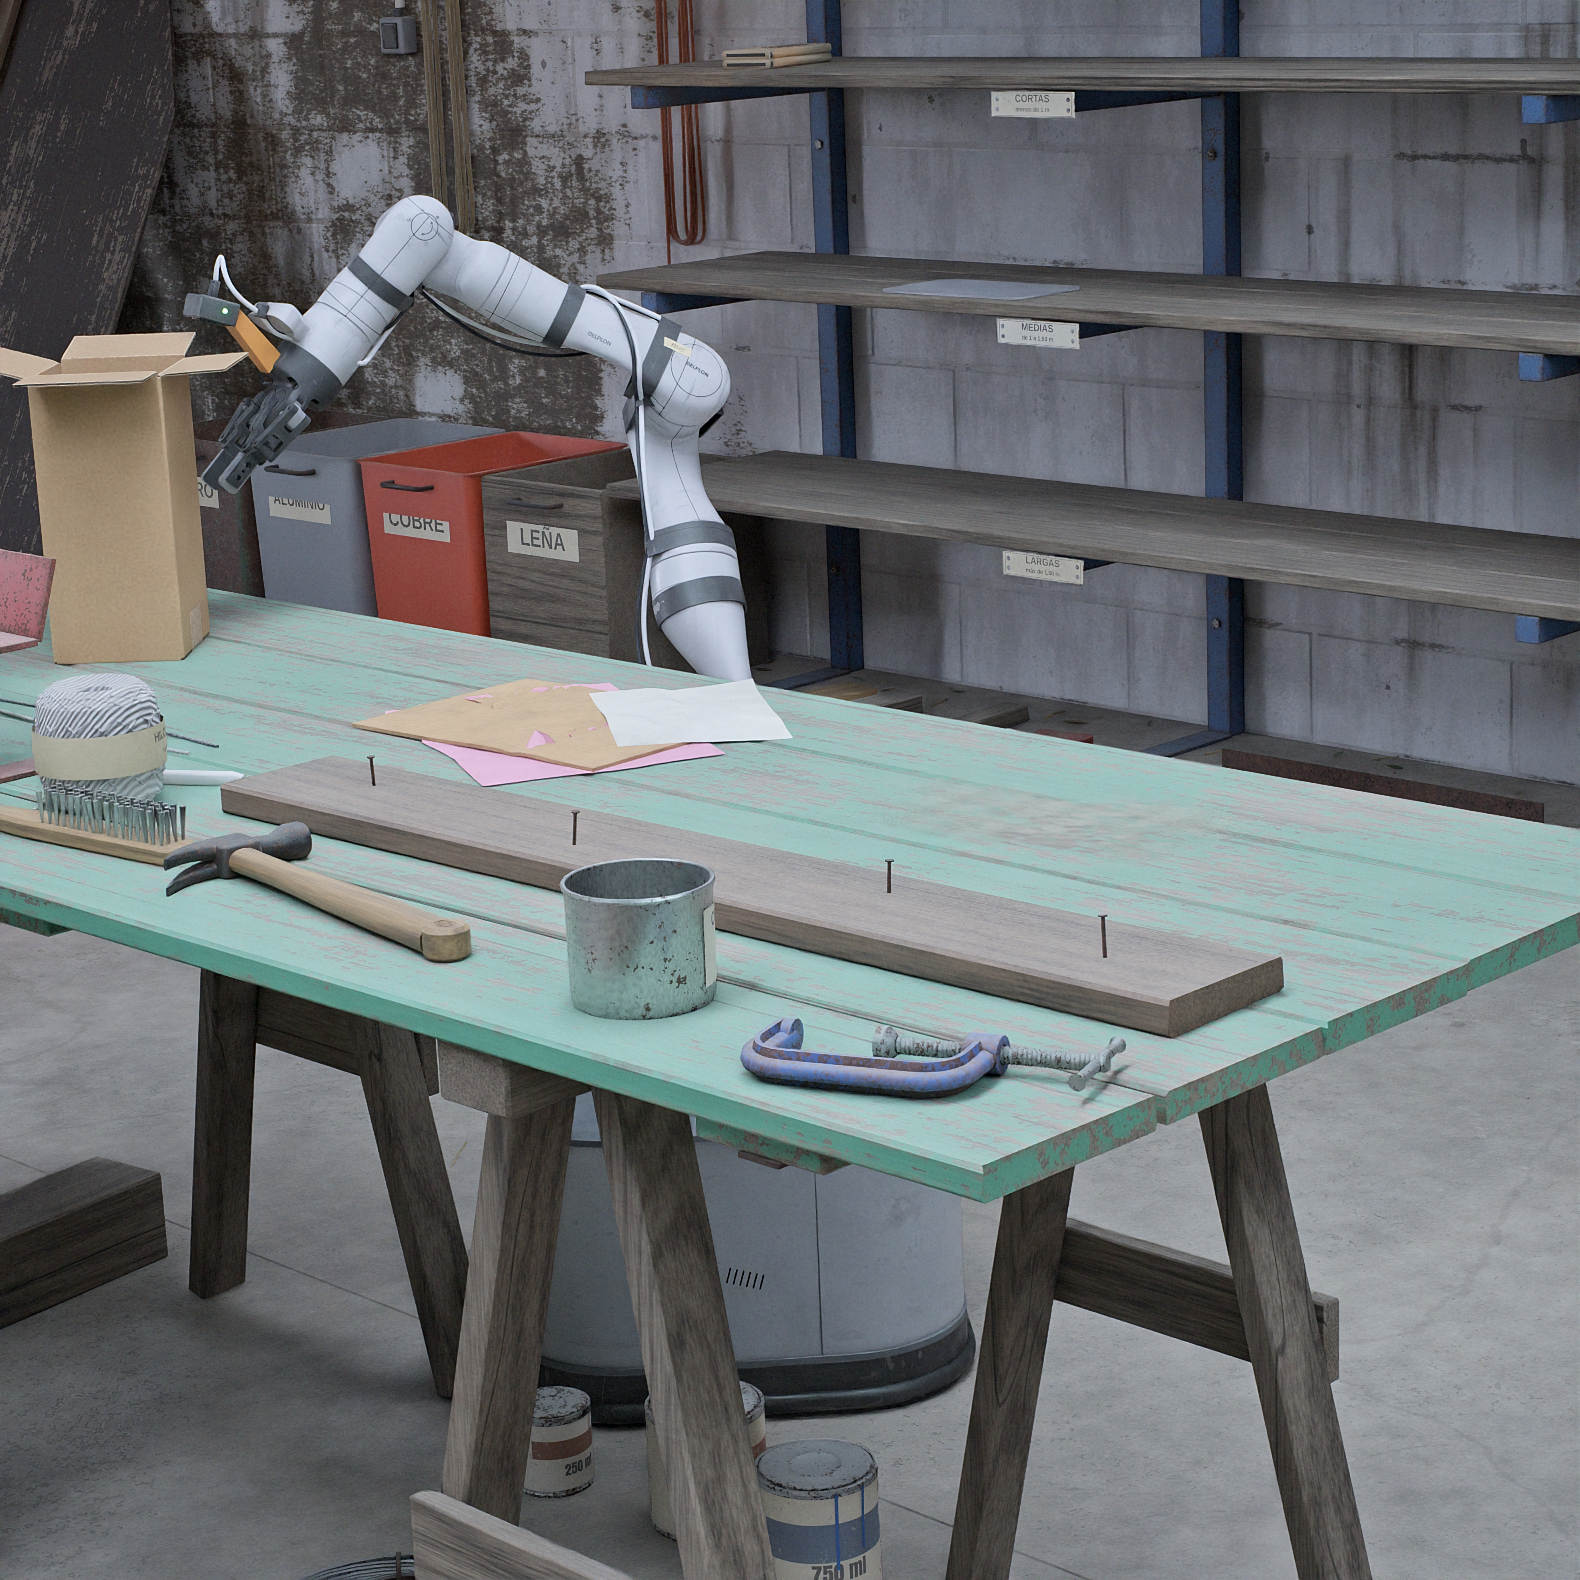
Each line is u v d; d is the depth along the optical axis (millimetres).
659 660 6572
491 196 7170
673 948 2187
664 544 3523
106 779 2737
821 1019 2180
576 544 6478
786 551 6778
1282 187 5775
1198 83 5236
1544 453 5525
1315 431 5834
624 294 6951
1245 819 2601
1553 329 4983
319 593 7080
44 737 2737
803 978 2265
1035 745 2852
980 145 6220
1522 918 2327
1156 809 2640
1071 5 6007
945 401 6403
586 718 2982
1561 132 5384
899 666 6626
